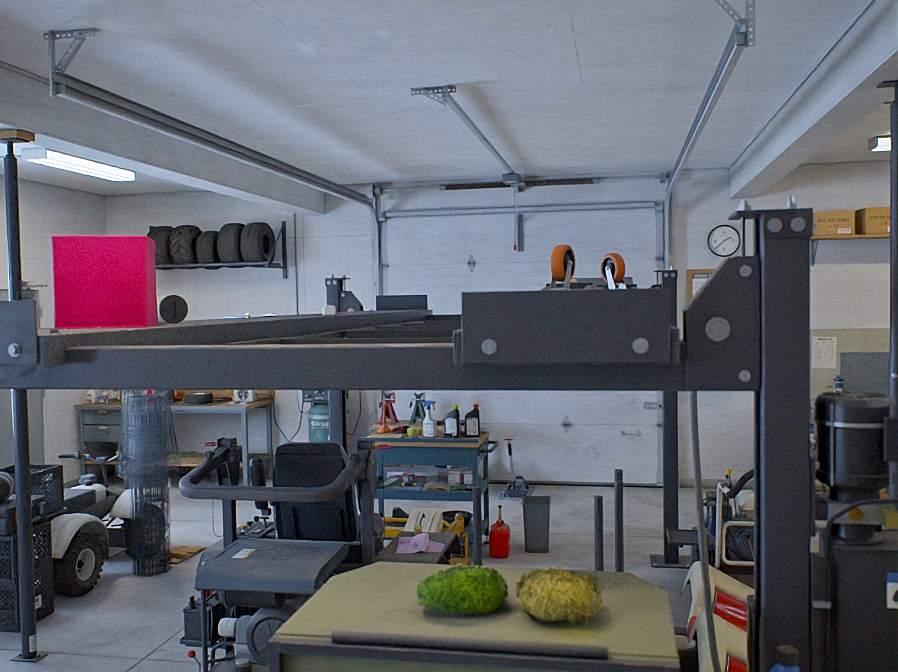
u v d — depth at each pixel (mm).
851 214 7674
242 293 9133
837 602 1813
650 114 5718
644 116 5778
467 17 3688
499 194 8565
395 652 1620
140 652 4610
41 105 4530
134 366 2123
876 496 1818
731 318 1842
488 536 6745
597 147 6939
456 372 1969
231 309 9165
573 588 1719
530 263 8483
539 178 8469
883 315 7935
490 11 3616
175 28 3765
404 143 6612
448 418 6252
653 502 7763
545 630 1687
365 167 7760
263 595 3527
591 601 1843
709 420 8272
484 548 6422
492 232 8541
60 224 8634
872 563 1795
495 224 8531
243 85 4769
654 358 1804
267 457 8975
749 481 8214
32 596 4537
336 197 8889
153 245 2847
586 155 7320
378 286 8749
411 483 6406
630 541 6538
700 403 8281
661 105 5454
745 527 5025
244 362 2067
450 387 1973
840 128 4744
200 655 4556
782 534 1828
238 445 8822
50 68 3794
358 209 8849
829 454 1822
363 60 4317
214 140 5272
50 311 8469
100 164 7182
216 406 8449
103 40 3917
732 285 1838
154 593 5550
